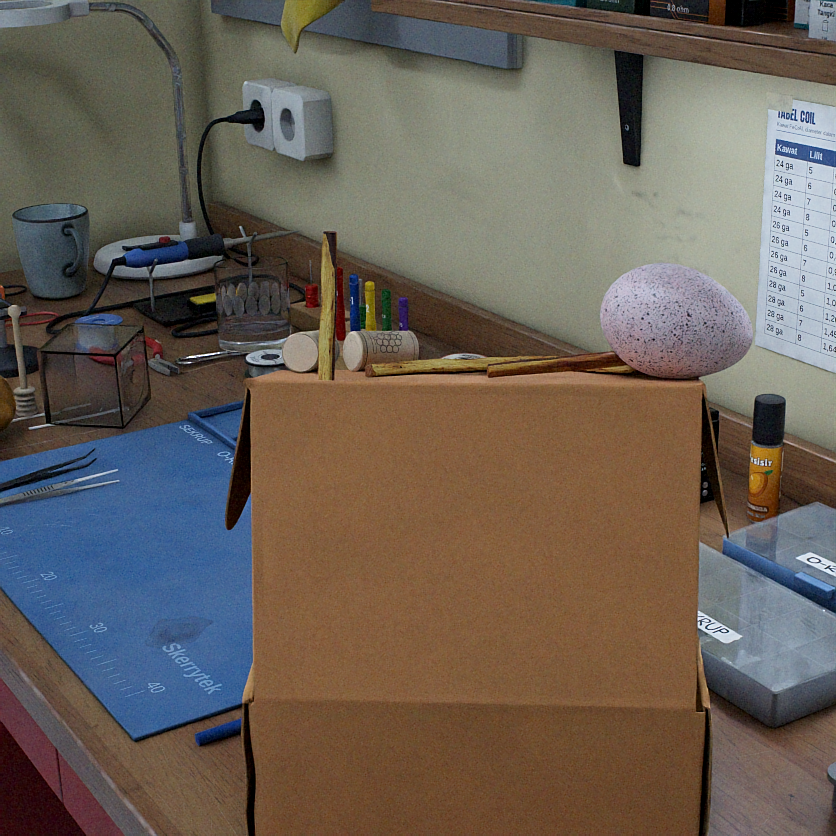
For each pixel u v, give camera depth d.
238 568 1.203
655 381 0.805
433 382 0.787
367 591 0.800
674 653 0.790
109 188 2.114
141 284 1.973
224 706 1.014
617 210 1.453
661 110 1.373
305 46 1.888
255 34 1.991
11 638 1.111
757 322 1.325
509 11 1.198
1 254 2.059
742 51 0.998
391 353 0.876
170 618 1.129
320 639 0.804
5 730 1.694
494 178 1.610
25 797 1.731
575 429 0.782
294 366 0.864
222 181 2.164
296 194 1.986
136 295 1.927
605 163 1.454
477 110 1.611
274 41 1.952
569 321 1.551
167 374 1.636
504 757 0.811
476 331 1.665
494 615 0.795
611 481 0.783
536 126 1.532
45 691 1.042
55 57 2.022
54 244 1.874
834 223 1.228
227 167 2.141
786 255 1.280
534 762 0.810
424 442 0.789
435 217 1.721
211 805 0.916
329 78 1.855
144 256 1.798
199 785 0.936
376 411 0.789
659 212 1.404
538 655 0.795
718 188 1.333
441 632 0.799
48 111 2.038
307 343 0.861
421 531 0.794
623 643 0.791
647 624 0.790
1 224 2.047
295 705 0.810
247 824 0.839
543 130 1.523
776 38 0.971
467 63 1.609
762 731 0.979
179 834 0.890
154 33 1.964
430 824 0.830
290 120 1.906
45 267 1.886
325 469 0.794
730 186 1.320
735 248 1.330
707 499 1.308
